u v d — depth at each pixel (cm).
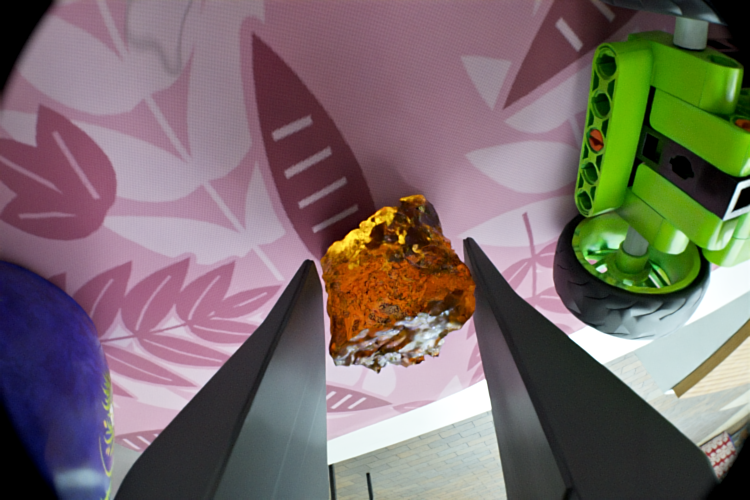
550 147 10.7
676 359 58.8
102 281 10.9
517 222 12.4
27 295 8.7
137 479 5.4
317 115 8.9
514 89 9.4
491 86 9.2
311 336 9.9
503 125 10.0
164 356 13.7
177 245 10.6
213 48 7.5
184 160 9.0
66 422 7.6
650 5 5.3
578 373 5.8
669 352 60.2
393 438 22.7
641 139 8.6
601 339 19.4
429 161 10.3
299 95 8.6
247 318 13.1
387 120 9.3
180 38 7.3
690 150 7.2
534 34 8.5
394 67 8.5
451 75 8.9
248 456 6.2
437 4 7.8
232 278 11.8
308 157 9.6
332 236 11.4
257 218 10.5
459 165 10.6
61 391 7.9
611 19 8.5
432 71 8.7
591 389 5.5
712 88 6.1
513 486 7.9
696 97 6.6
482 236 12.6
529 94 9.5
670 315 9.2
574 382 5.7
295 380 8.6
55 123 7.7
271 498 6.7
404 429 22.1
